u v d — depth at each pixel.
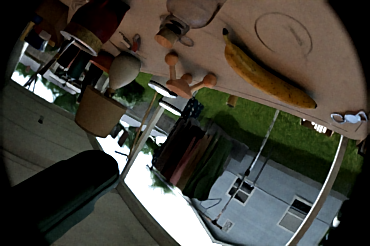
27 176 1.337
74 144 3.388
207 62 0.337
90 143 4.176
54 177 0.061
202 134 2.011
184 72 0.474
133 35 0.386
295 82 0.215
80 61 0.761
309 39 0.126
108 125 0.562
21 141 1.780
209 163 1.675
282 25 0.137
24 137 1.943
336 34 0.091
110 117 0.550
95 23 0.202
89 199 0.062
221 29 0.210
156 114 2.966
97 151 0.091
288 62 0.187
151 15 0.258
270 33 0.161
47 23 0.506
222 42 0.240
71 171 0.070
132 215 2.288
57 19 0.334
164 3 0.208
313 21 0.102
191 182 1.541
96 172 0.076
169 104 2.278
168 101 2.288
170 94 1.956
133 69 0.578
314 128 1.283
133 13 0.274
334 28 0.087
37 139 2.278
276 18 0.134
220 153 1.713
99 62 0.684
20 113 2.407
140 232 1.951
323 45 0.117
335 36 0.094
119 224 1.872
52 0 0.289
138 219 2.251
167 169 1.826
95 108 0.513
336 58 0.115
